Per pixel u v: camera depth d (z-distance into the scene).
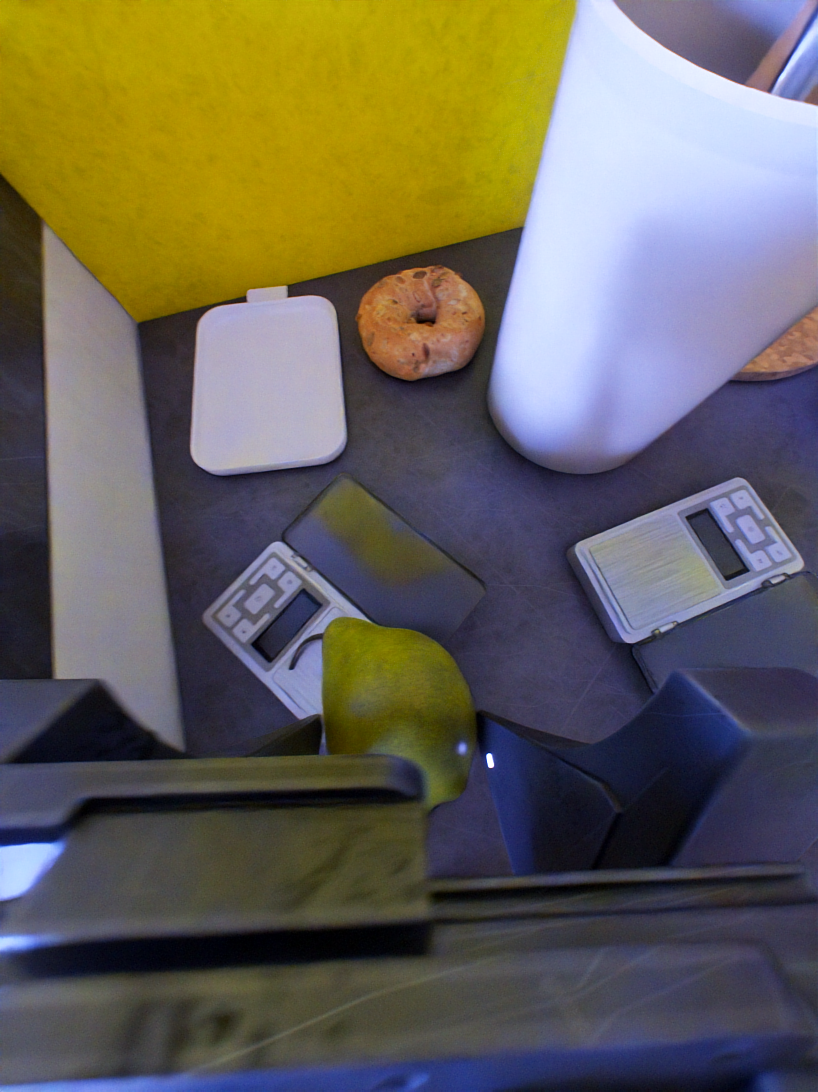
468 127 0.219
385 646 0.136
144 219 0.215
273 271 0.264
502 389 0.200
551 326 0.142
